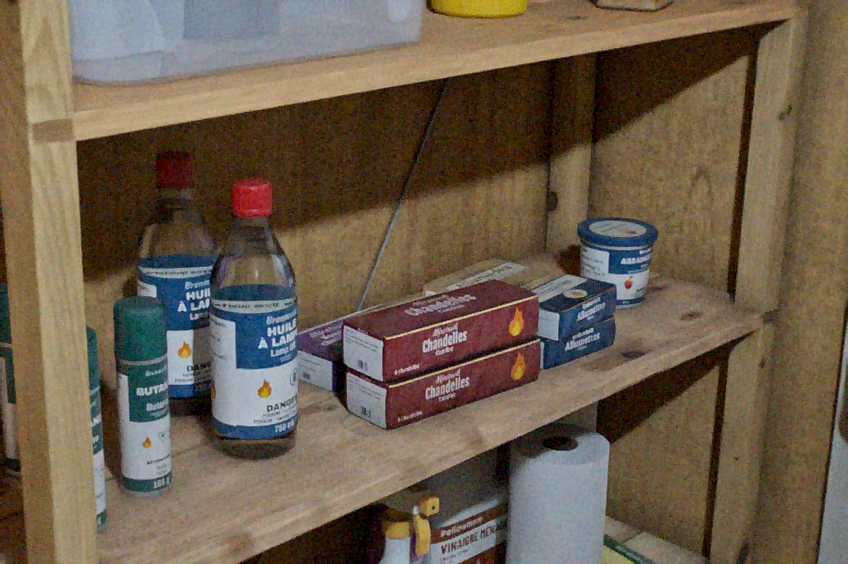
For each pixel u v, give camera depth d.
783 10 1.555
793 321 1.715
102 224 1.373
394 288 1.700
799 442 1.745
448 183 1.727
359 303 1.656
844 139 1.618
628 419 1.922
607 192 1.864
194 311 1.327
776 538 1.799
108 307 1.401
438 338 1.359
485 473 1.704
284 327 1.245
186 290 1.317
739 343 1.713
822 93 1.625
